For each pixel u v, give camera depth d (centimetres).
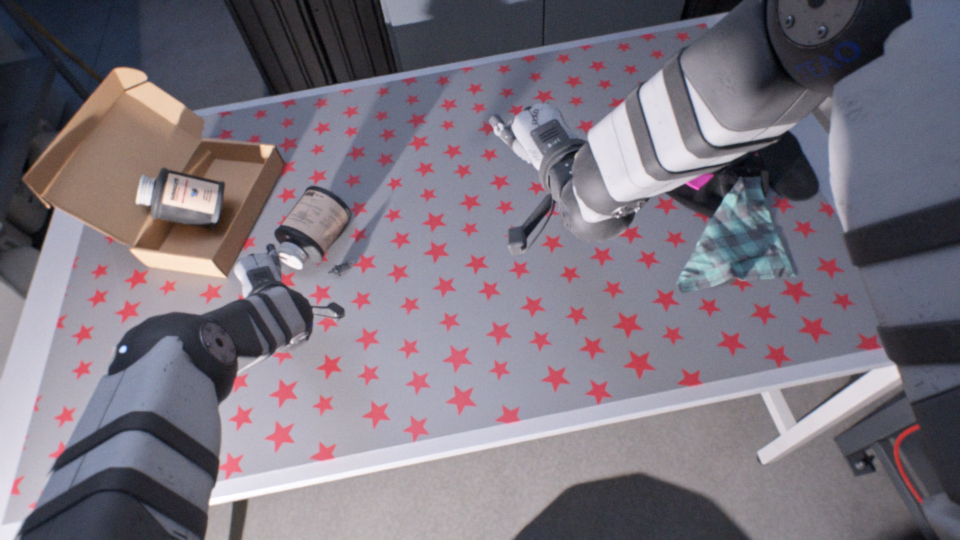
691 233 91.7
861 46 21.4
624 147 37.6
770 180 95.5
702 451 147.5
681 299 85.3
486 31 141.6
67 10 294.0
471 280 90.3
